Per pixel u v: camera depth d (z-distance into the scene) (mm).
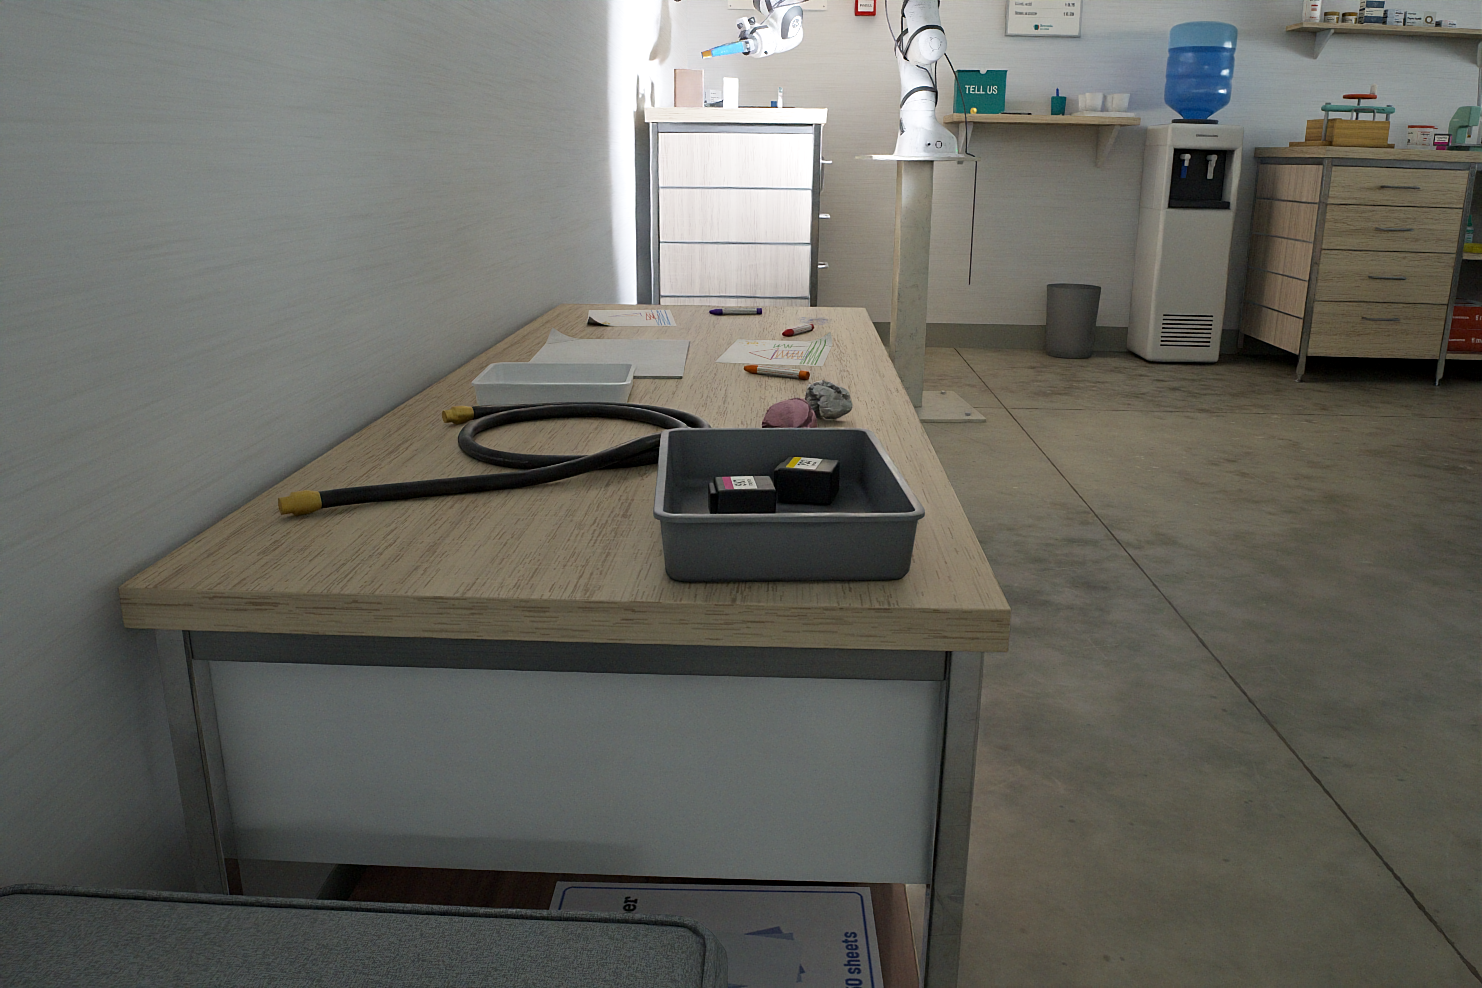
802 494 911
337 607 729
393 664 754
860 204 4953
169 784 834
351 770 804
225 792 806
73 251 707
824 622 719
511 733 791
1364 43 4687
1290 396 4146
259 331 970
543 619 726
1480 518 2716
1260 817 1454
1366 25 4511
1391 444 3443
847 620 719
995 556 2422
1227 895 1296
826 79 4812
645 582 751
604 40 2705
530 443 1110
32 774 675
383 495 910
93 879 737
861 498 930
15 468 656
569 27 2280
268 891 1001
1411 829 1424
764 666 745
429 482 928
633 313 2031
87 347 725
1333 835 1413
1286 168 4530
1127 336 5034
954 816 769
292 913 587
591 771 797
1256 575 2322
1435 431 3625
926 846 805
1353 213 4230
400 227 1320
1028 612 2123
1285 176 4539
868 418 1232
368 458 1049
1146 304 4768
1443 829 1423
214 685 789
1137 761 1594
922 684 770
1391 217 4228
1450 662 1914
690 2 4744
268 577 751
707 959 567
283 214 1010
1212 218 4582
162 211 810
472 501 922
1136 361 4830
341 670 782
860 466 965
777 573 746
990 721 1707
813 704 777
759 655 743
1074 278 5009
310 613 730
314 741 799
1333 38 4687
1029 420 3697
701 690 776
